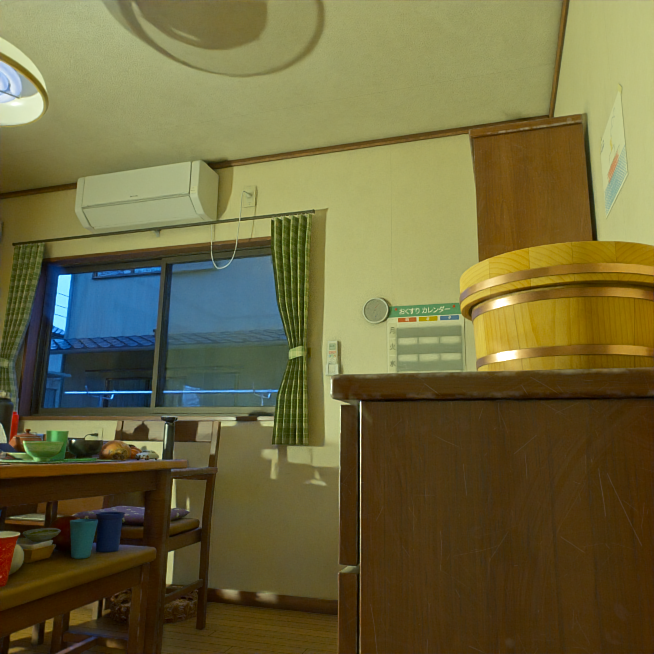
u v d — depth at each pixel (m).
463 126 2.923
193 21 2.228
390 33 2.275
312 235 3.078
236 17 2.203
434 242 2.869
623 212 1.354
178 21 2.229
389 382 0.525
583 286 0.574
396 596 0.496
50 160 3.343
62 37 2.327
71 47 2.385
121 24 2.250
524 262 0.591
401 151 3.022
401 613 0.492
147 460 1.889
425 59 2.424
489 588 0.475
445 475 0.504
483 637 0.469
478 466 0.497
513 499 0.484
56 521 1.706
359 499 0.530
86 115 2.878
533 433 0.489
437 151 2.962
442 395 0.509
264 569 2.791
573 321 0.572
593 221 1.780
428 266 2.853
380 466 0.522
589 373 0.477
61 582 1.406
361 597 0.504
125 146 3.173
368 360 2.847
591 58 1.676
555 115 2.692
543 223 1.769
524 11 2.150
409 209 2.944
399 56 2.408
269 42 2.337
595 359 0.562
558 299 0.580
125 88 2.655
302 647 2.211
